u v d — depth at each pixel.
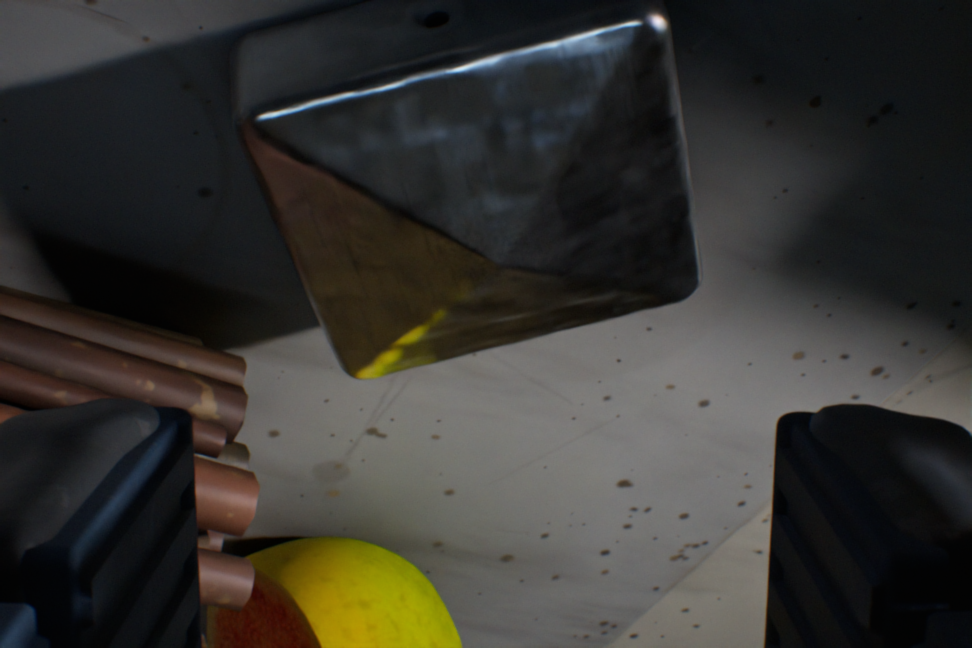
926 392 0.363
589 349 0.325
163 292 0.291
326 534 0.362
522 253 0.253
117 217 0.275
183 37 0.247
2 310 0.256
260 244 0.286
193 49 0.249
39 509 0.084
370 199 0.245
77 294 0.288
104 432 0.097
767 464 0.369
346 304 0.269
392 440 0.338
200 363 0.273
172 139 0.263
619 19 0.232
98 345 0.251
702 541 0.391
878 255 0.316
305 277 0.264
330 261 0.259
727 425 0.354
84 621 0.082
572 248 0.258
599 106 0.240
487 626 0.408
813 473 0.097
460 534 0.371
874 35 0.270
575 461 0.355
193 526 0.106
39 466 0.091
